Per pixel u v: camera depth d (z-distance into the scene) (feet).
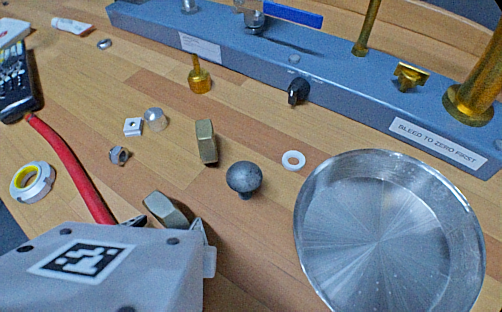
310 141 0.917
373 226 0.689
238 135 0.944
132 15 1.290
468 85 0.732
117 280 0.302
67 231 0.414
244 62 1.079
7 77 1.092
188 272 0.350
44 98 1.123
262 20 1.059
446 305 0.530
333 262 0.639
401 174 0.736
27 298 0.243
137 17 1.276
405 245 0.653
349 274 0.620
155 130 0.962
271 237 0.722
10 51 1.261
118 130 0.980
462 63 1.186
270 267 0.676
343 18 1.440
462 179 0.802
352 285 0.605
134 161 0.892
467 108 0.761
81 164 0.892
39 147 0.948
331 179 0.757
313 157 0.876
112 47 1.343
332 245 0.665
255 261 0.686
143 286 0.295
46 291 0.262
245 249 0.706
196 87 1.047
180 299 0.306
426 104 0.829
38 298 0.247
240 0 0.917
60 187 0.839
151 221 0.761
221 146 0.917
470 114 0.746
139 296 0.276
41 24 1.623
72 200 0.809
